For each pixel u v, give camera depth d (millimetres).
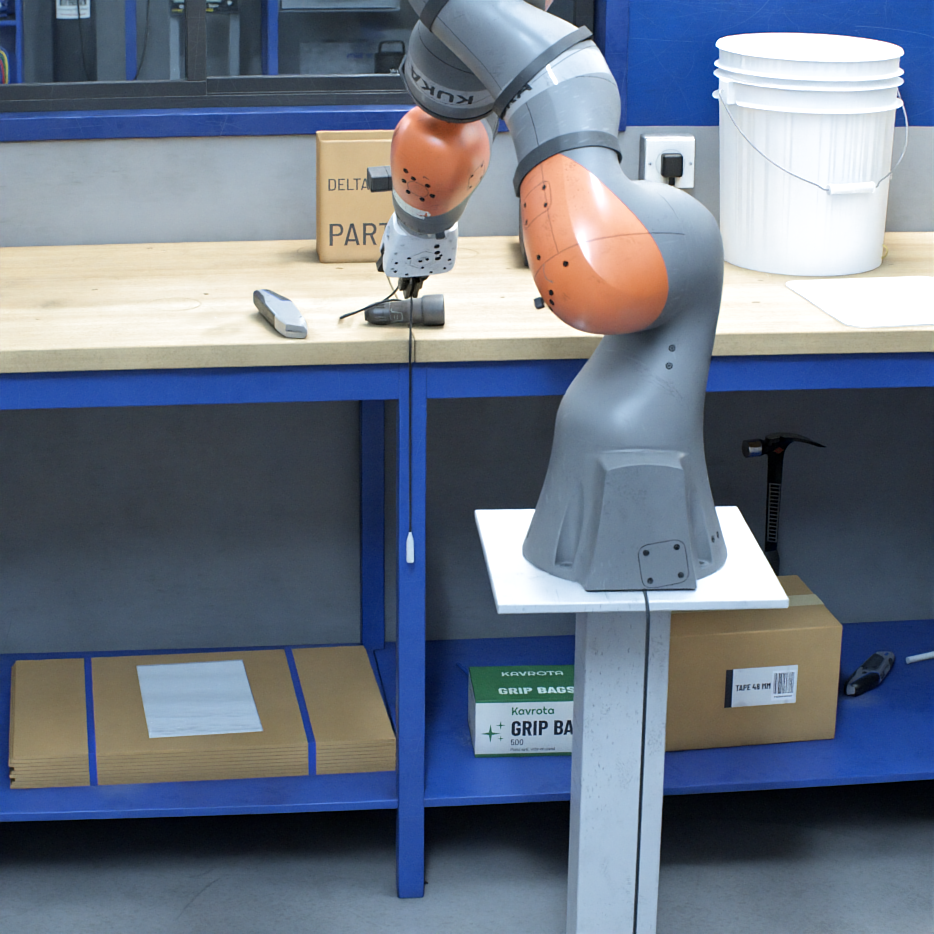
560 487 2767
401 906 3655
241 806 3601
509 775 3721
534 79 2720
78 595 4161
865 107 3739
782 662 3800
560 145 2681
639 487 2677
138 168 3952
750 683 3800
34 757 3627
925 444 4286
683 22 3998
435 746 3823
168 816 3590
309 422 4122
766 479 4265
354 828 3914
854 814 3976
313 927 3585
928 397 4259
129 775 3661
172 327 3444
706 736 3815
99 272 3777
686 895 3698
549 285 2660
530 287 3705
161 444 4099
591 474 2729
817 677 3820
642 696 2847
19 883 3695
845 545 4324
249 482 4140
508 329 3453
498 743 3778
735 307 3600
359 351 3387
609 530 2689
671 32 4001
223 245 3972
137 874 3738
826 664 3816
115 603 4174
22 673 3937
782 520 4293
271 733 3726
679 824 3940
